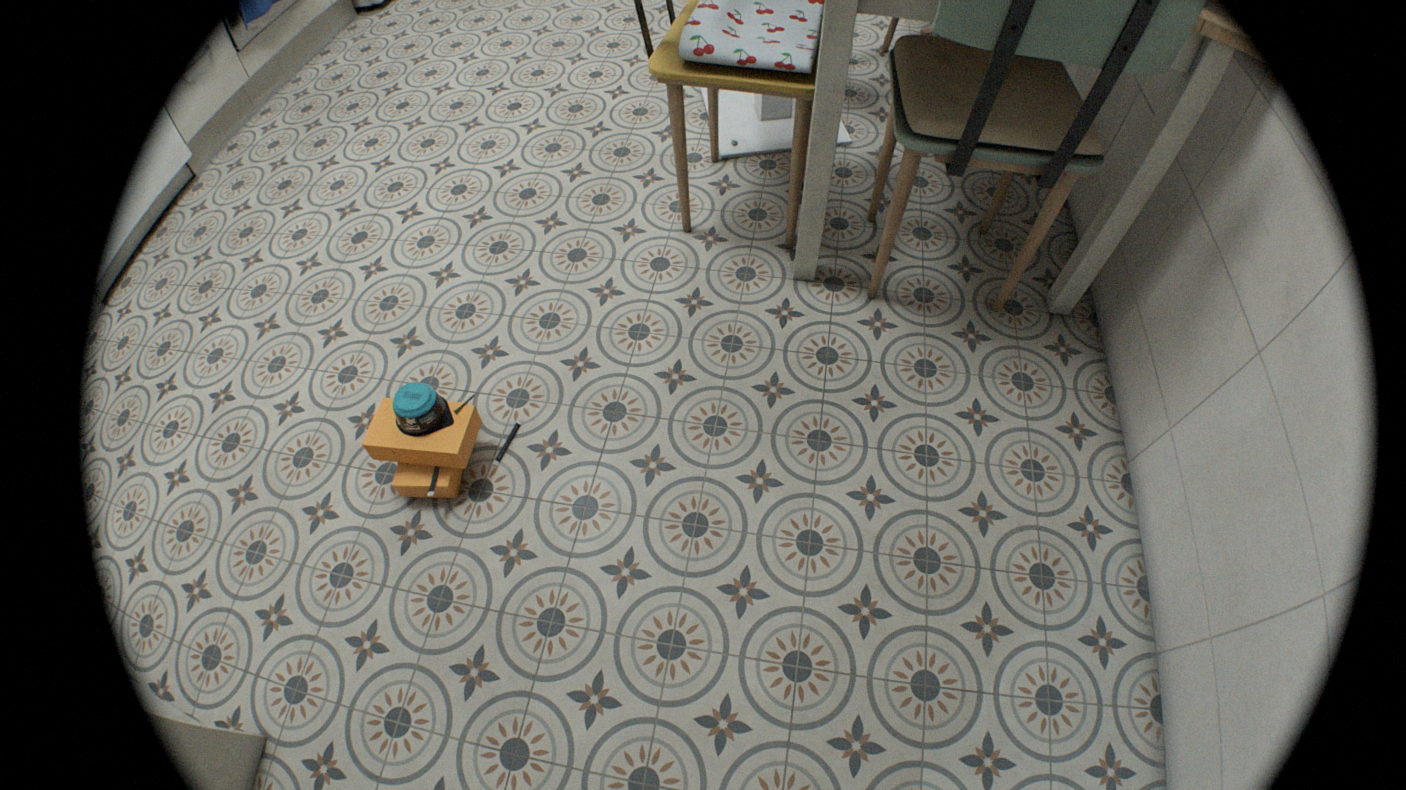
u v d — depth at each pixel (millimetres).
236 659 959
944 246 1471
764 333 1330
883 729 914
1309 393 689
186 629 981
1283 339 750
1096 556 1053
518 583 1042
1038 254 1459
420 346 1323
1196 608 874
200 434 1208
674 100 1174
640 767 890
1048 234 1499
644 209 1551
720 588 1035
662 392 1250
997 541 1073
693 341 1320
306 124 1854
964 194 1579
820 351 1302
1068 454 1164
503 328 1346
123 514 1101
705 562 1060
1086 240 1189
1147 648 963
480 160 1684
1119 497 1113
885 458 1164
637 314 1362
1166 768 855
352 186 1647
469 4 2294
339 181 1664
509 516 1108
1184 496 954
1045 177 956
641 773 886
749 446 1181
